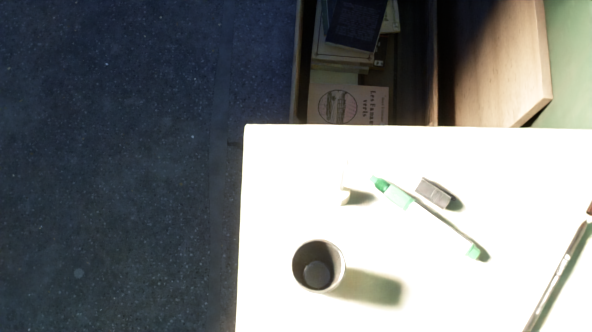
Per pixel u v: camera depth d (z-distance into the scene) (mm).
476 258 772
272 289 768
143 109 1835
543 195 790
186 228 1747
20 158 1806
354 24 1768
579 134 809
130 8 1918
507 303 758
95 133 1820
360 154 808
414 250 776
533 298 758
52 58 1882
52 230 1752
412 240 779
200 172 1785
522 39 1389
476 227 782
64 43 1894
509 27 1451
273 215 790
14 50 1892
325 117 1750
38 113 1839
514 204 788
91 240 1743
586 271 765
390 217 787
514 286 763
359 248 778
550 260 769
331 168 804
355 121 1745
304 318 758
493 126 1502
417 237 780
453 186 795
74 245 1740
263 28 1892
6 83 1865
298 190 797
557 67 1270
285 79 1850
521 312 755
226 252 1728
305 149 810
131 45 1887
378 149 809
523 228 780
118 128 1823
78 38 1897
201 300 1698
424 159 804
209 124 1820
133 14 1912
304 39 1871
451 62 1772
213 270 1716
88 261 1729
